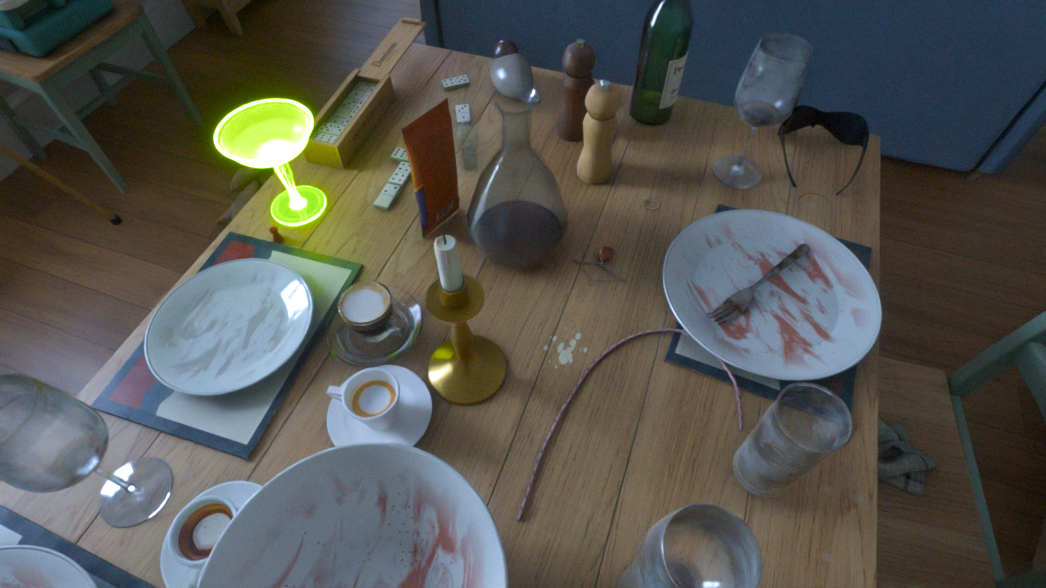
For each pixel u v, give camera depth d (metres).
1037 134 2.089
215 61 2.440
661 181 0.894
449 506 0.550
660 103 0.932
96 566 0.579
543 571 0.575
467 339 0.634
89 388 0.701
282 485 0.536
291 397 0.690
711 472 0.630
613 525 0.599
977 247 1.786
